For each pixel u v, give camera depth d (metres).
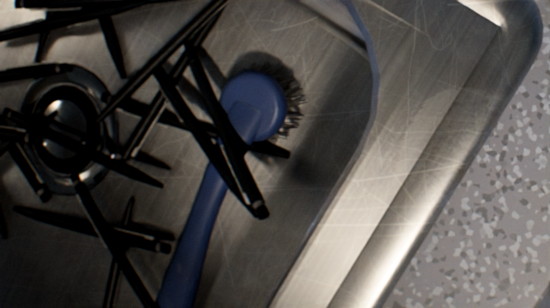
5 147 0.439
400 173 0.275
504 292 0.272
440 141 0.275
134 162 0.450
